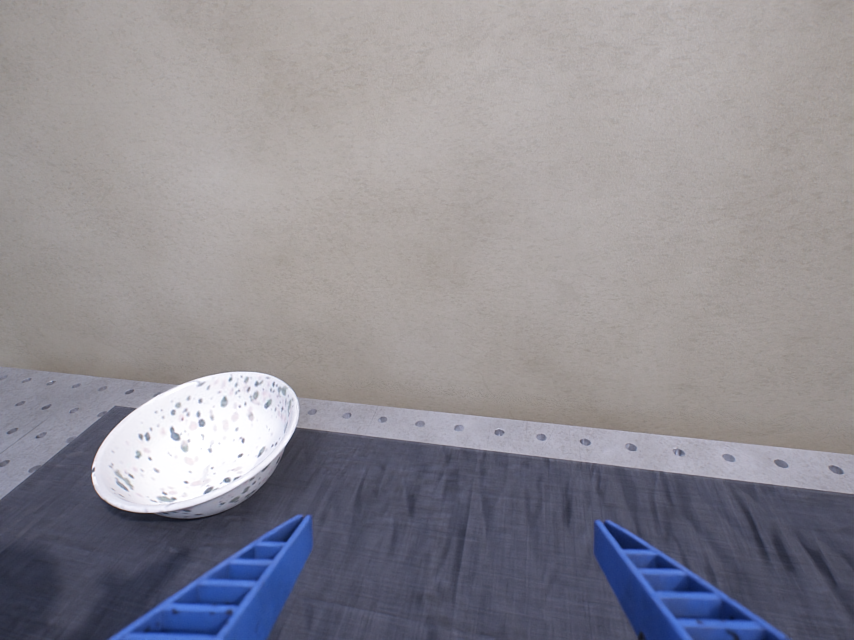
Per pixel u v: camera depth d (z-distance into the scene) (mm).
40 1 466
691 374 523
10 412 636
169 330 681
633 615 104
